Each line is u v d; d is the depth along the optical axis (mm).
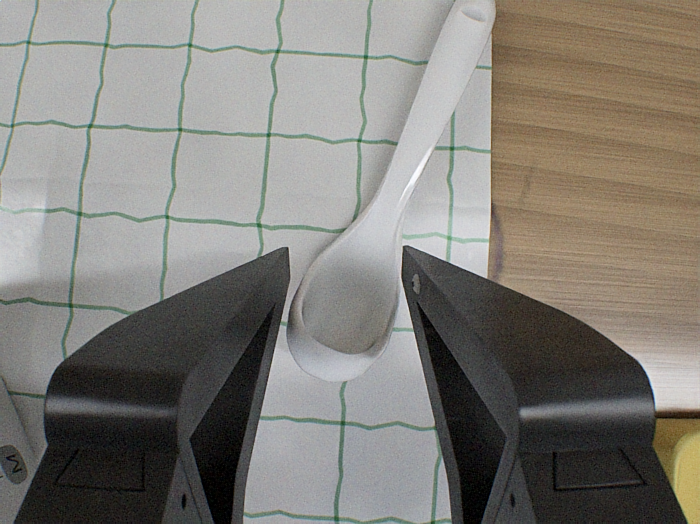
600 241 167
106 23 170
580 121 172
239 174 164
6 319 159
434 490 157
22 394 156
